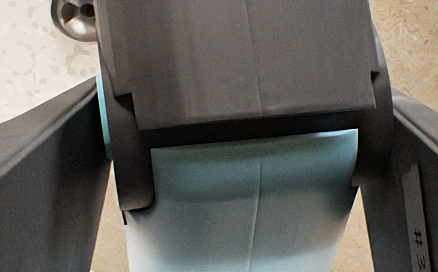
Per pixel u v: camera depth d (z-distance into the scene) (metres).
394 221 0.119
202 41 0.104
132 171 0.112
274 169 0.111
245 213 0.118
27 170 0.095
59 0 0.275
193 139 0.111
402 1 0.278
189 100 0.103
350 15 0.108
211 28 0.104
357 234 0.284
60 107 0.118
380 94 0.112
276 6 0.105
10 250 0.091
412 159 0.107
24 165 0.094
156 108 0.104
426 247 0.101
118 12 0.107
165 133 0.110
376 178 0.121
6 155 0.092
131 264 0.146
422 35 0.279
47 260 0.108
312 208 0.120
